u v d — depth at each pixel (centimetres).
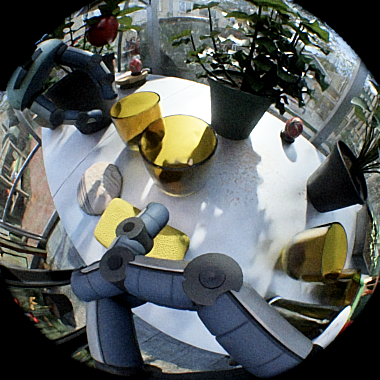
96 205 16.2
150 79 37.1
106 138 23.8
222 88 14.0
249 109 15.6
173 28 28.9
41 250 64.9
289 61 6.8
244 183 19.7
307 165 22.1
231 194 18.9
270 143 23.8
